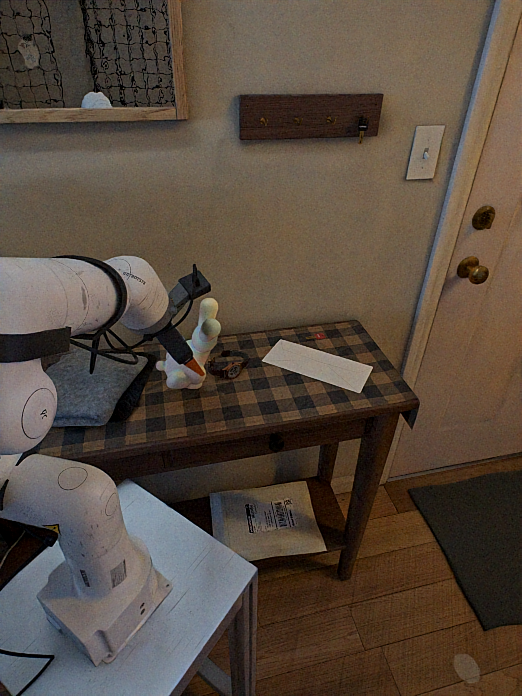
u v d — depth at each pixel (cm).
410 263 117.0
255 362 104.3
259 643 127.2
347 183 100.3
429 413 156.1
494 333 140.4
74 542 51.4
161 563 71.3
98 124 82.5
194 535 75.4
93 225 92.7
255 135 88.5
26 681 58.2
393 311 125.1
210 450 93.3
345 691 118.3
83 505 49.5
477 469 179.5
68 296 39.1
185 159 89.5
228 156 91.0
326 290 115.7
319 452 146.0
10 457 52.4
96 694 57.2
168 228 96.7
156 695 57.2
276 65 83.7
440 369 144.1
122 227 94.3
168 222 96.0
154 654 61.0
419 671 122.3
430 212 109.6
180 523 77.2
